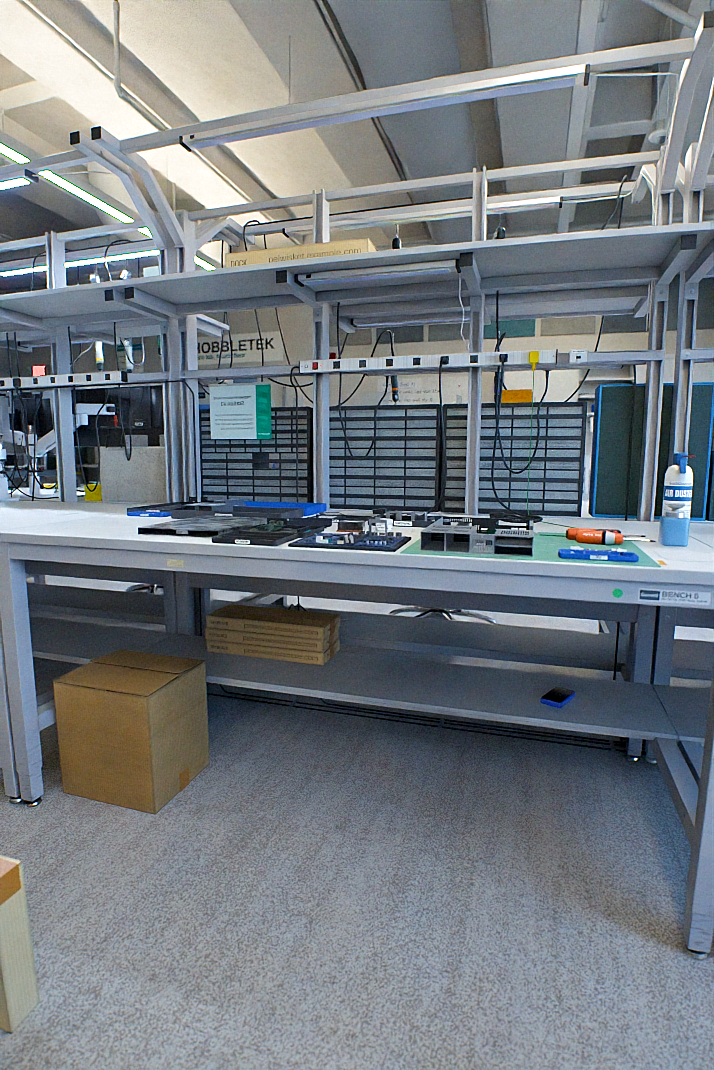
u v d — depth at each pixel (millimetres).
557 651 2194
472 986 1087
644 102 4332
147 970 1116
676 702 1725
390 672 1977
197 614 2520
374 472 2203
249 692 2500
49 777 1807
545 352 1847
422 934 1214
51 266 2453
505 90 1490
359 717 2265
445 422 2096
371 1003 1052
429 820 1613
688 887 1154
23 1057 933
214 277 1856
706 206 5816
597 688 1837
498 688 1840
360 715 2266
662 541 1340
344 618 2641
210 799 1706
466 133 4049
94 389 2742
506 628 2493
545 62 1445
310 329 7386
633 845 1497
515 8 3238
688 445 1870
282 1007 1042
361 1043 975
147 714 1582
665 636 1842
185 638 2334
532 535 1186
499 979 1102
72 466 2587
